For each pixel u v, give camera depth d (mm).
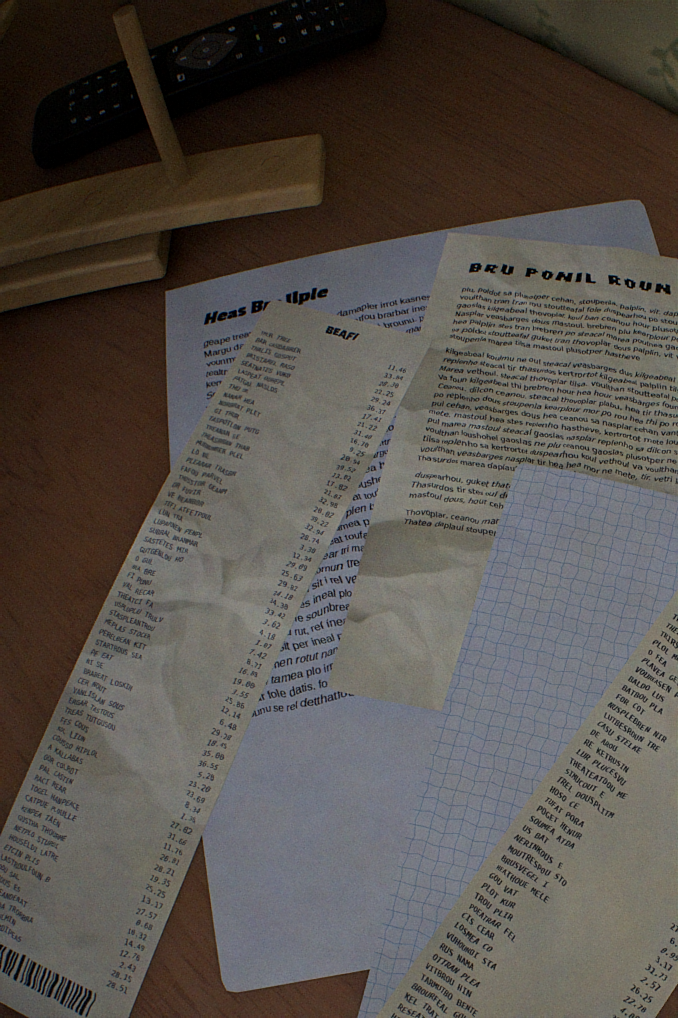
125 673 423
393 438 454
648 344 469
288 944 395
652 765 415
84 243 443
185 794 409
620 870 404
